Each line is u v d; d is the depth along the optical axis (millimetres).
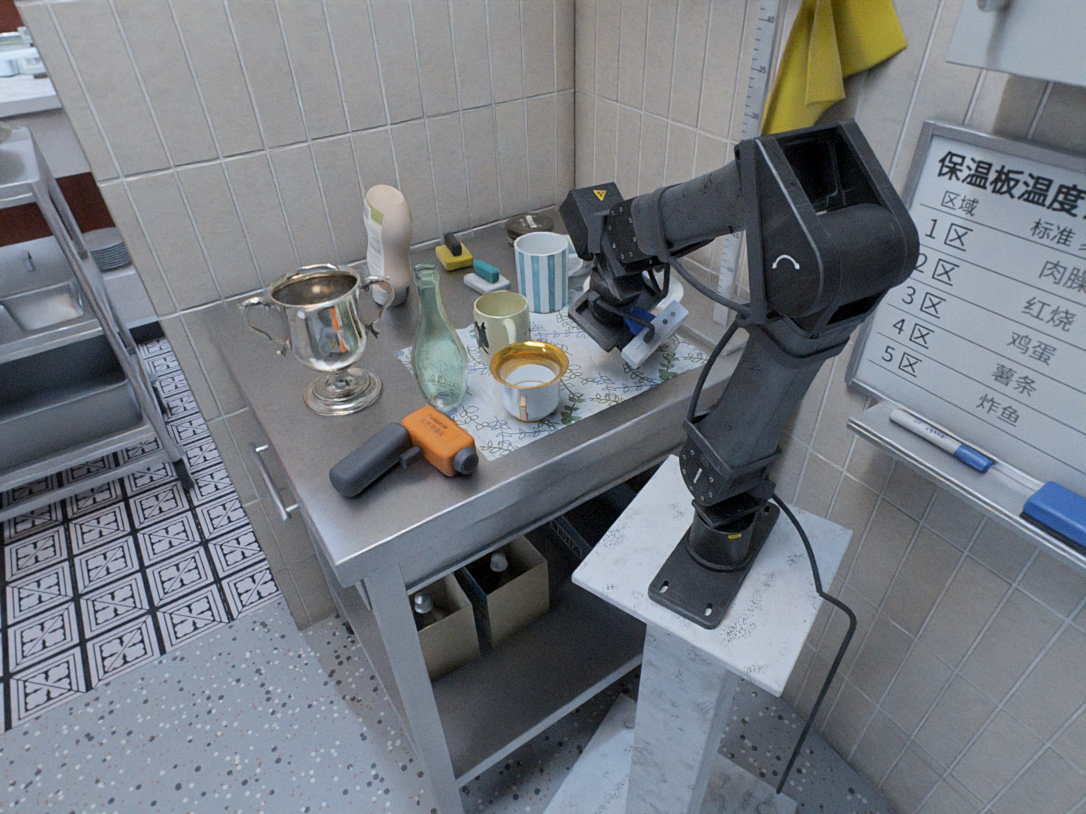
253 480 1286
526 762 1328
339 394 855
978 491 788
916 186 776
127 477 1993
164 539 1801
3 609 1637
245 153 989
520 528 935
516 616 1295
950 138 721
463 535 874
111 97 866
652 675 838
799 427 1087
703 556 691
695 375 896
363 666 1498
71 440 1760
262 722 1403
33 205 2375
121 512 1882
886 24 743
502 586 1216
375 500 728
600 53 1154
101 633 1578
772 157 428
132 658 1526
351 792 1291
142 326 2548
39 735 1391
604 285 716
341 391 857
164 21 857
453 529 733
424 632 1153
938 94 730
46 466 1698
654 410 841
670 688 829
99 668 1508
